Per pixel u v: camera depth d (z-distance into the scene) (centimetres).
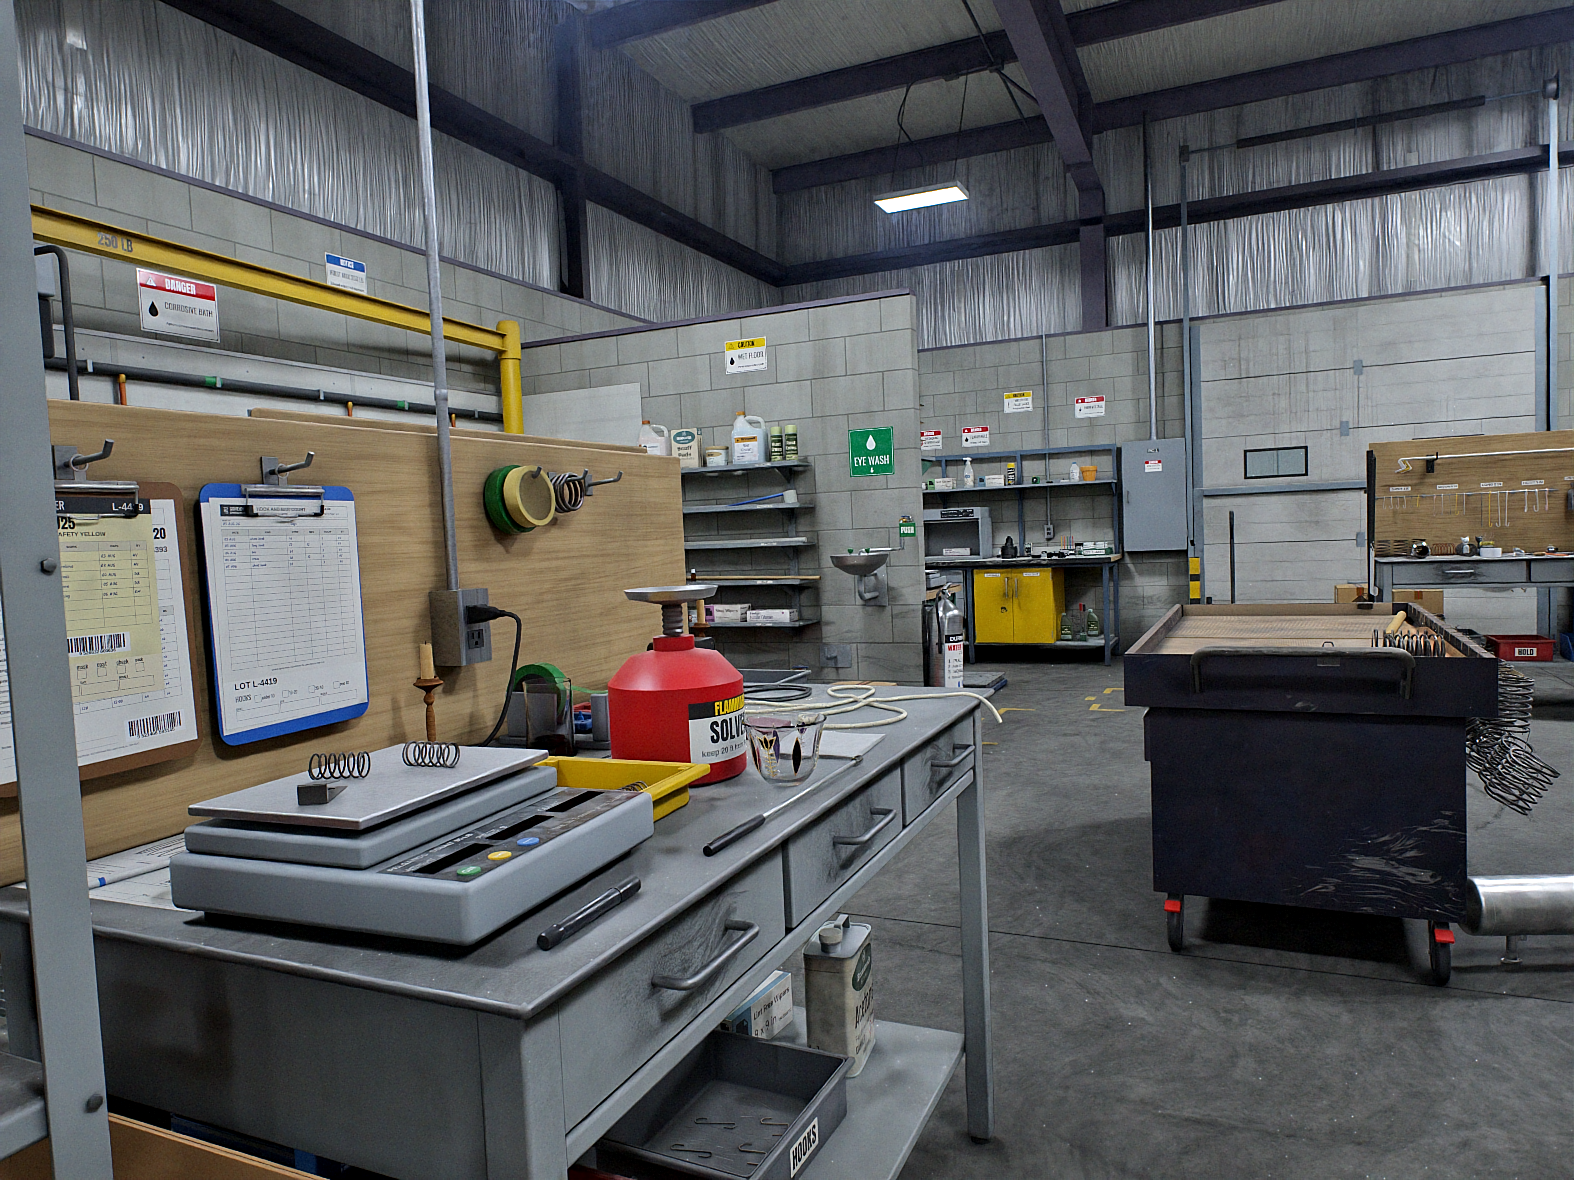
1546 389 763.6
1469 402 784.1
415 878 82.1
